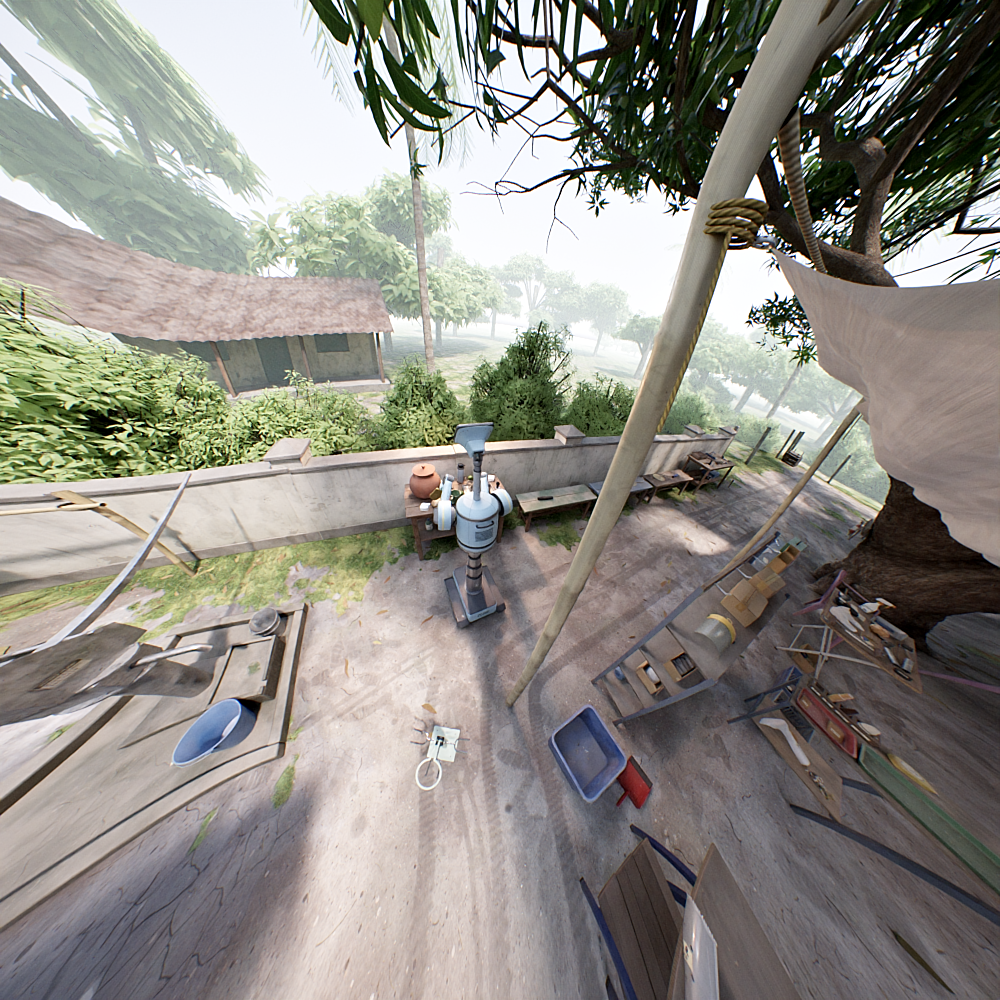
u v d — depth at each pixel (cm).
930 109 191.2
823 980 104.1
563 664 209.0
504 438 523.4
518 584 271.6
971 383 18.9
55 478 201.2
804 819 131.8
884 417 28.7
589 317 2838.8
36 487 150.7
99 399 188.2
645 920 91.0
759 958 70.1
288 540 256.6
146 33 673.9
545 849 112.7
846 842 129.8
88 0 628.6
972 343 16.9
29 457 193.8
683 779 142.6
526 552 311.1
